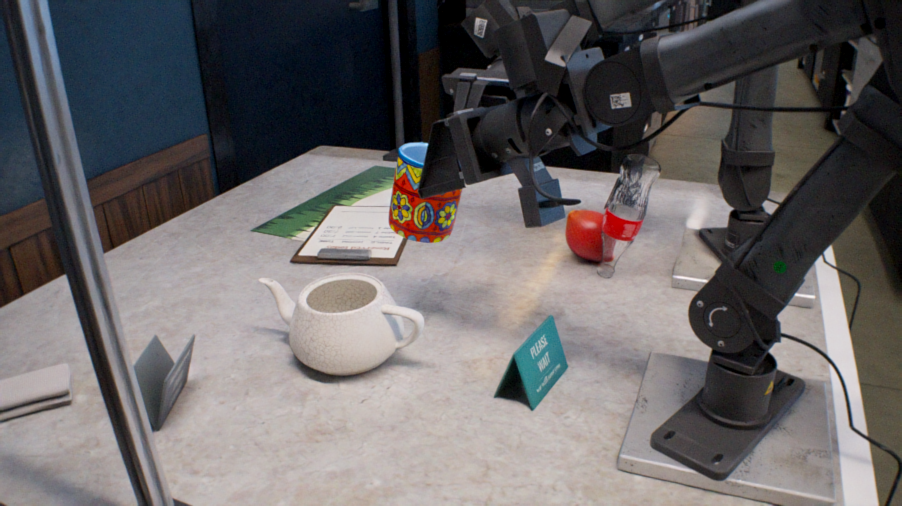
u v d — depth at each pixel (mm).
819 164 478
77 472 618
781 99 5350
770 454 589
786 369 737
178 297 940
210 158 1423
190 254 1073
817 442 599
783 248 529
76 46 1072
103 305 454
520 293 922
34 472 617
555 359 737
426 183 766
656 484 589
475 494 588
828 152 471
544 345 721
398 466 623
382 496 589
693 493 576
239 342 828
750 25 487
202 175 1404
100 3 1101
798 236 518
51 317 895
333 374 755
